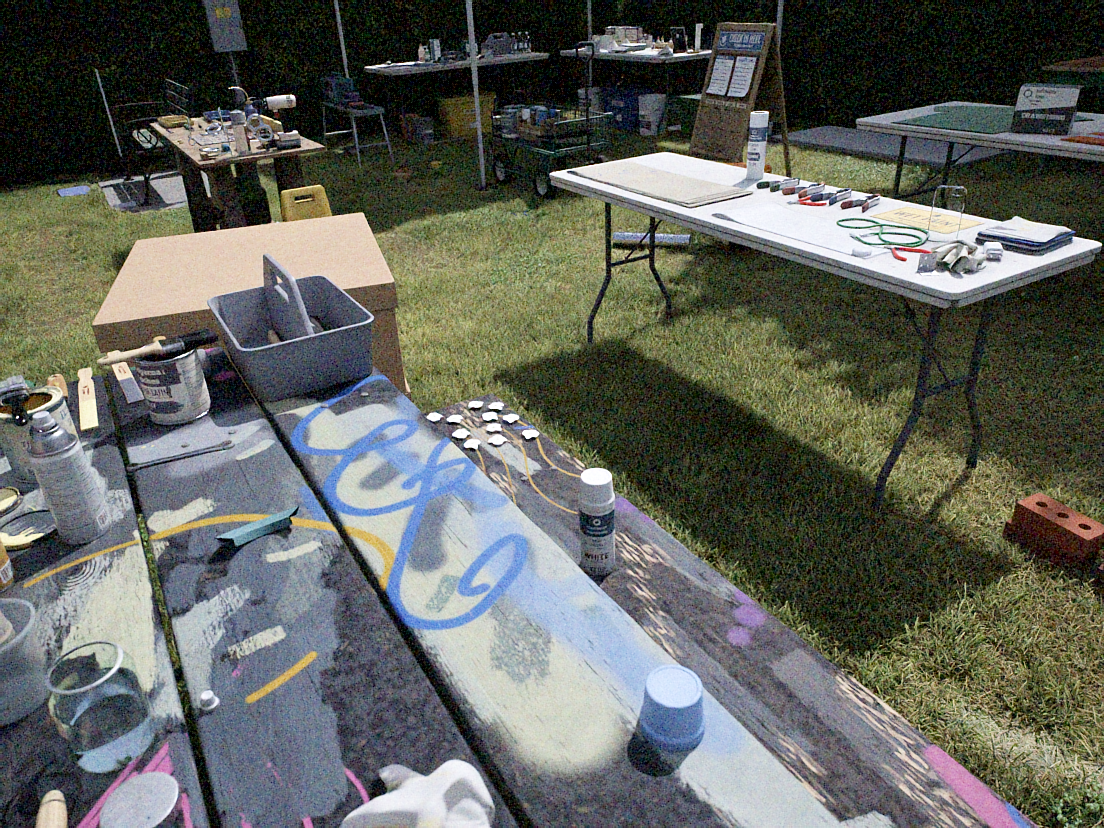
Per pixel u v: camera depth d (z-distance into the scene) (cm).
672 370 323.3
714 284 410.8
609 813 73.2
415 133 840.6
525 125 614.9
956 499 232.5
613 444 272.4
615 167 325.0
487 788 76.2
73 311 432.8
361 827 71.3
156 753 82.0
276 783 78.0
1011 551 213.6
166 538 114.9
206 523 117.6
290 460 132.4
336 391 154.2
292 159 424.2
